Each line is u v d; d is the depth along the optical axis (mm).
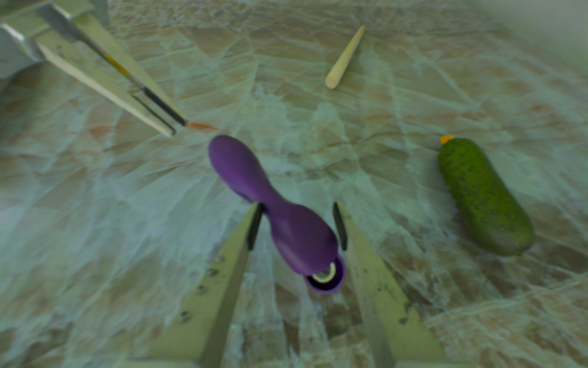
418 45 509
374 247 236
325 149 311
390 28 552
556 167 319
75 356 172
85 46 420
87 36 148
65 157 276
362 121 349
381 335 60
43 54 145
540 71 476
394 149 319
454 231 252
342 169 292
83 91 348
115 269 209
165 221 238
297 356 181
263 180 146
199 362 53
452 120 364
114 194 252
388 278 75
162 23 492
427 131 345
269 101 362
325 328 193
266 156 297
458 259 234
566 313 211
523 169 313
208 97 358
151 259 215
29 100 329
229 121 330
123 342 179
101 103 335
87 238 223
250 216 115
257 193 137
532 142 346
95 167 270
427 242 243
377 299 68
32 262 208
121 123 314
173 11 530
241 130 321
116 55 151
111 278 204
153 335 183
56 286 198
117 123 314
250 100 361
